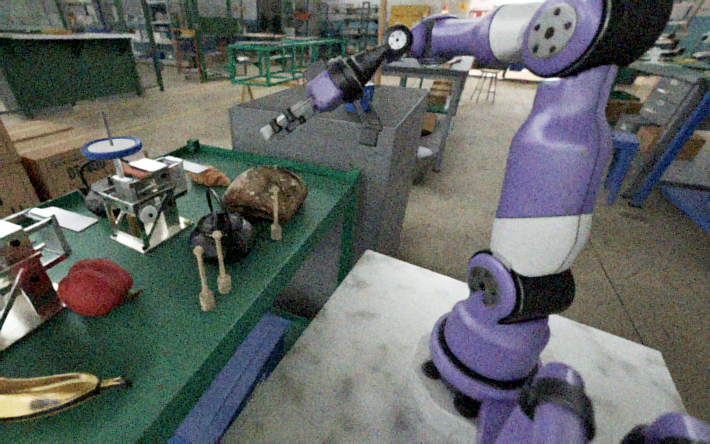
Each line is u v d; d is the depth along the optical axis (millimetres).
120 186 562
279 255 586
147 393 366
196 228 562
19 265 406
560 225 272
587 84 246
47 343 421
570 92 252
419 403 421
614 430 415
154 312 467
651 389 463
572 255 285
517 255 298
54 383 339
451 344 382
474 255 355
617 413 433
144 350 413
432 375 418
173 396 339
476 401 383
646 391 460
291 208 659
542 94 267
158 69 5711
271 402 432
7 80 3932
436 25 397
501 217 306
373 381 459
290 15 11819
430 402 395
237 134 1107
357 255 1129
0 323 403
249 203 666
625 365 492
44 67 4222
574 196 264
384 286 625
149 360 401
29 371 389
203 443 725
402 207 1540
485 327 340
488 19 311
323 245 1174
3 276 393
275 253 590
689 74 2162
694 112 2066
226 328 445
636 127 3141
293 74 4290
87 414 347
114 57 4983
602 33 223
